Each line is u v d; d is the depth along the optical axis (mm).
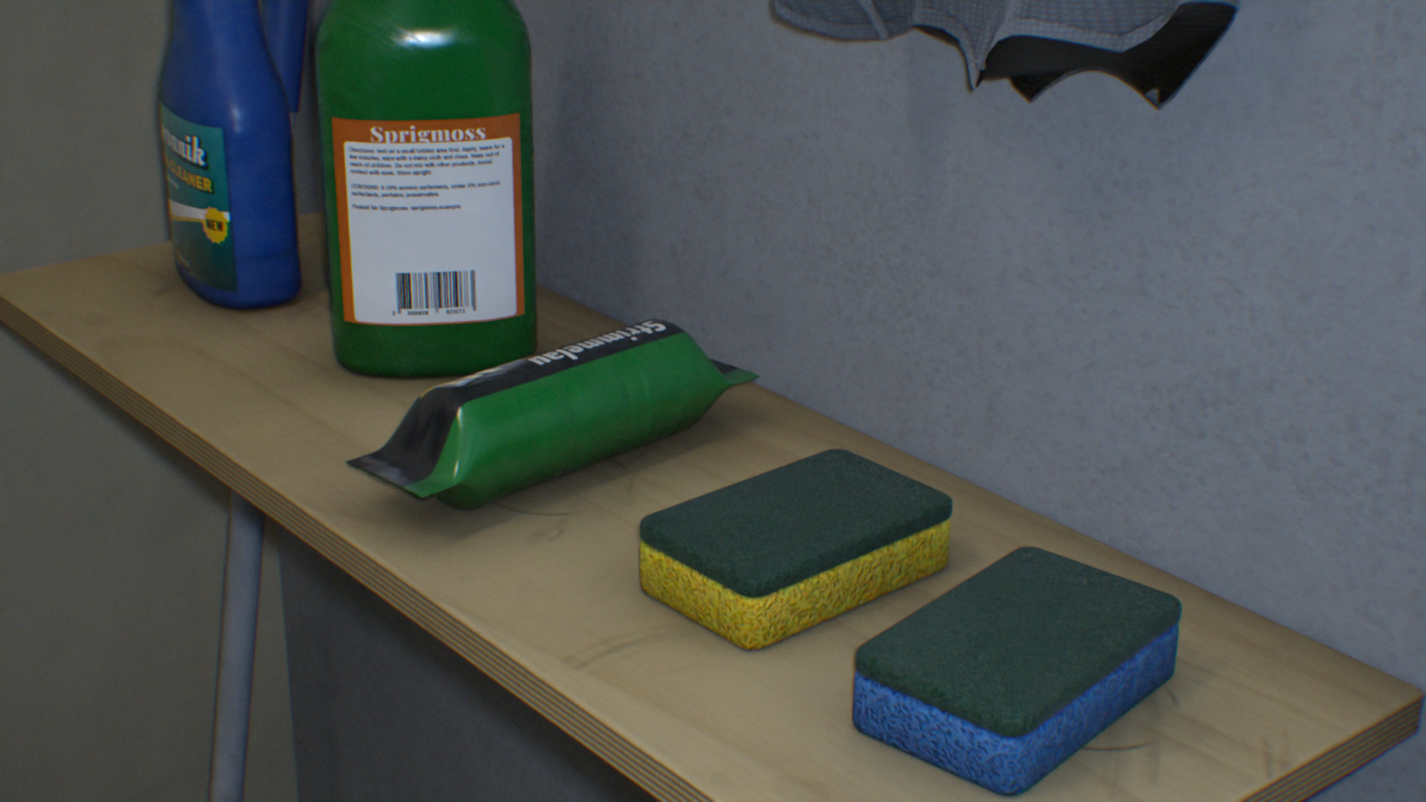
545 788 1215
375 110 890
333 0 889
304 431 885
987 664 642
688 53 931
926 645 653
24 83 1219
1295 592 727
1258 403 719
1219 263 718
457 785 1309
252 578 1307
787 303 918
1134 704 673
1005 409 822
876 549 736
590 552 778
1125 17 662
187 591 1409
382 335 932
